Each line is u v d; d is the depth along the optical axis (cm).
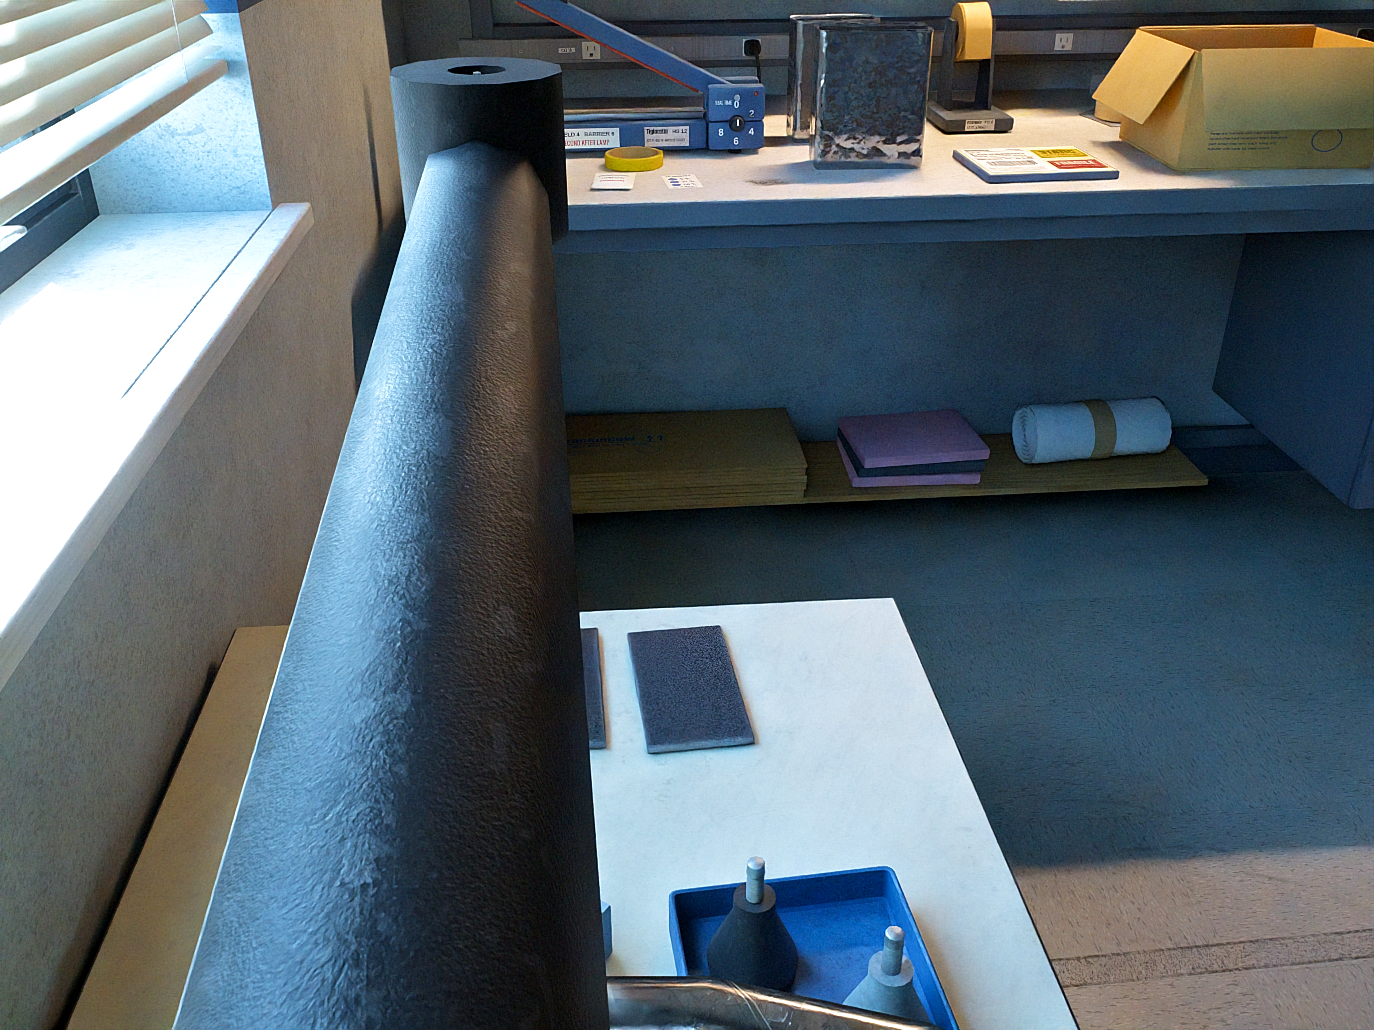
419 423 15.2
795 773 86.3
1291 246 221.6
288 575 126.9
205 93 121.1
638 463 244.6
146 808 85.5
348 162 169.2
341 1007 8.9
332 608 12.8
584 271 254.3
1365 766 199.5
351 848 10.1
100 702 78.6
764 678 96.2
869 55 229.3
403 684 11.6
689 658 97.3
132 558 85.0
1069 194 172.9
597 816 82.5
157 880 77.3
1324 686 218.4
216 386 105.7
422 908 9.8
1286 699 215.1
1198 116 178.8
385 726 11.1
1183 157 181.6
